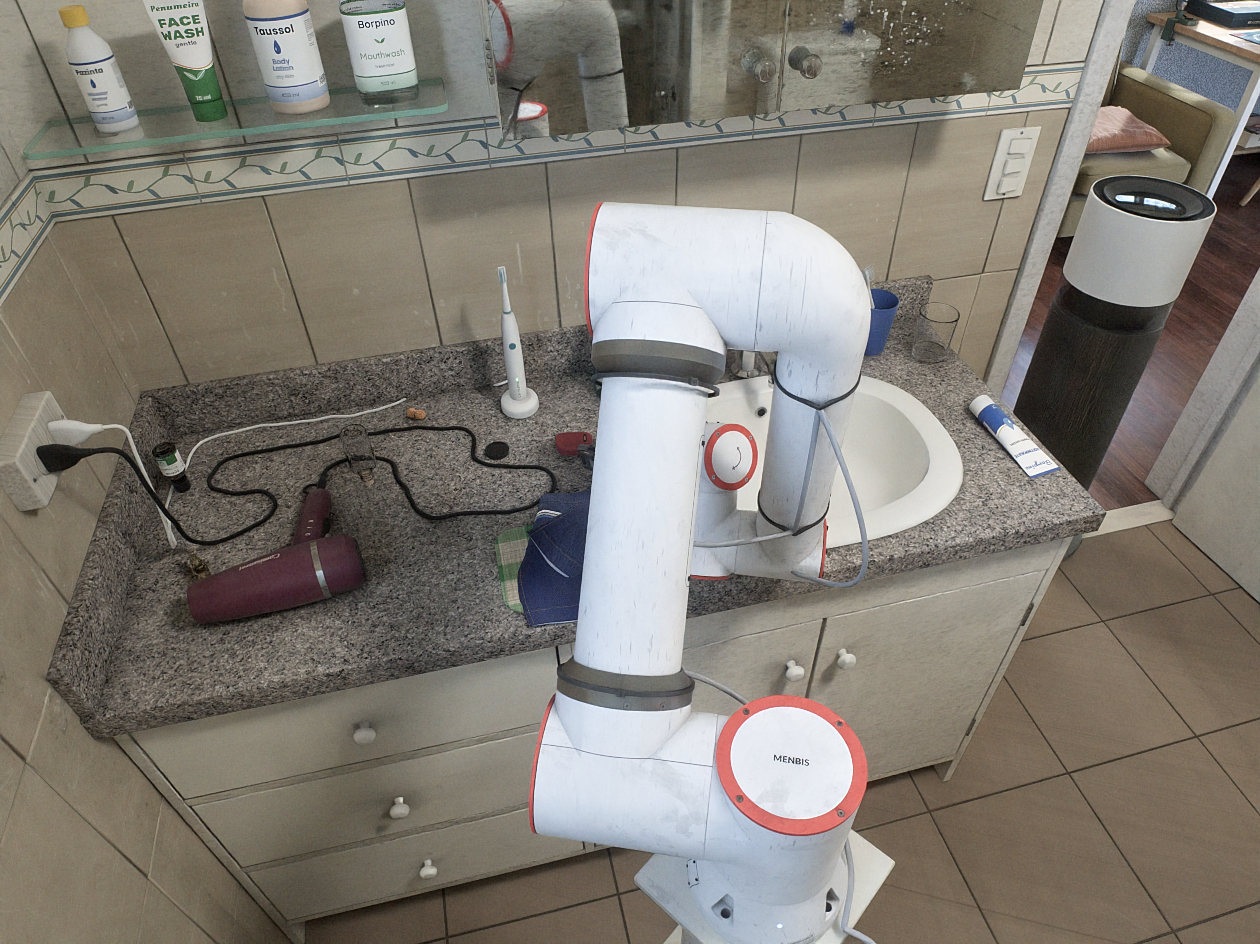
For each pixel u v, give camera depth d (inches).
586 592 26.43
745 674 49.61
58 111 39.85
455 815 52.60
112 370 47.19
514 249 50.64
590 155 47.84
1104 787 67.81
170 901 42.56
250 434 52.58
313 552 40.70
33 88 38.95
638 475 25.65
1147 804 66.59
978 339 64.97
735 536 37.83
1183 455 88.72
